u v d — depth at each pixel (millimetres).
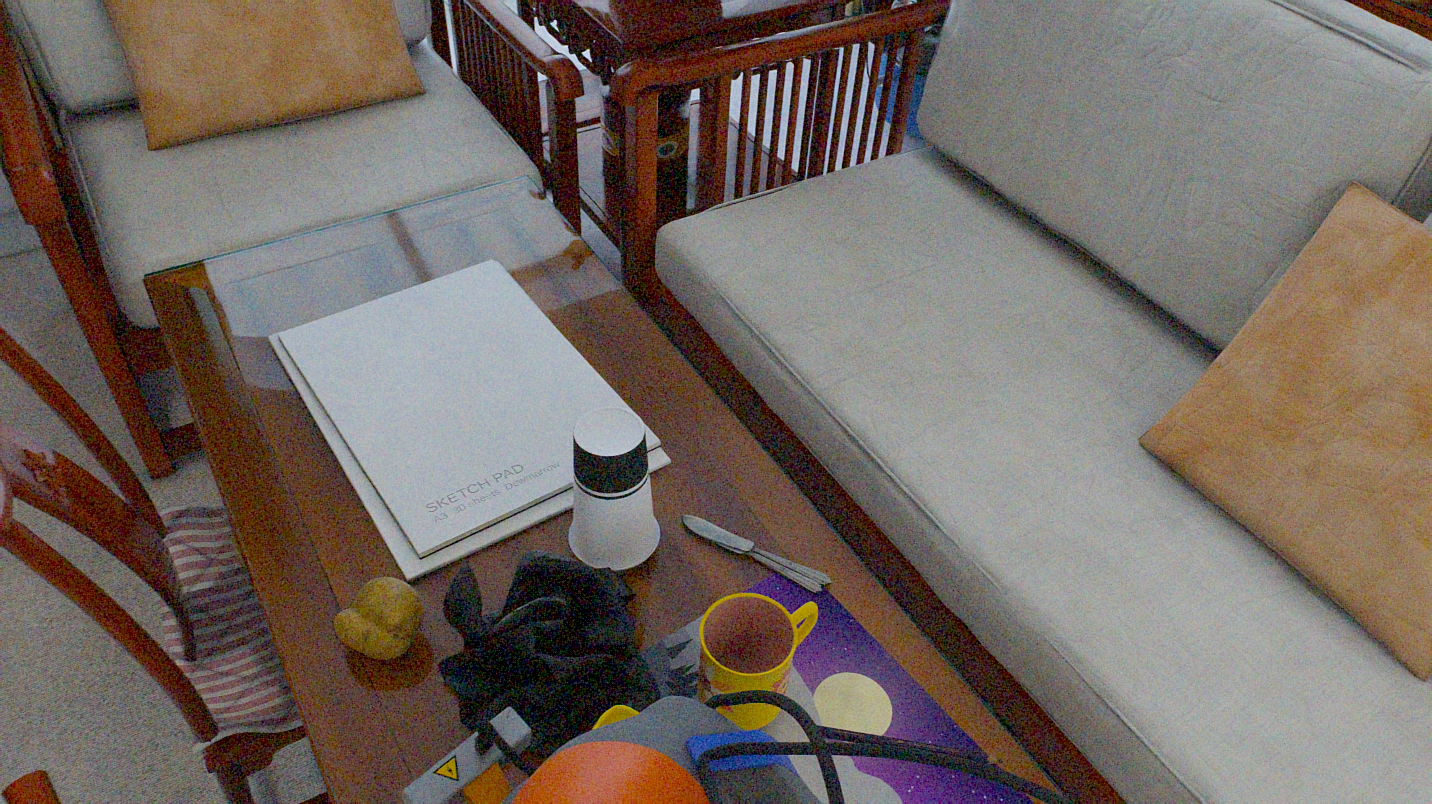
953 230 1827
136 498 1318
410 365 1308
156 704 1586
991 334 1629
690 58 1725
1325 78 1359
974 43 1822
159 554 1208
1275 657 1220
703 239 1785
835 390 1530
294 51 1917
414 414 1246
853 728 994
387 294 1444
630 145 1767
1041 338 1628
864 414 1497
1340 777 1121
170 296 1419
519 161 1945
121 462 1282
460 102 2078
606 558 1091
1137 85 1578
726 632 1006
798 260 1744
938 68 1917
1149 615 1257
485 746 720
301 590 1087
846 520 1558
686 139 2300
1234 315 1532
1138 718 1172
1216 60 1466
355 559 1119
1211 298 1551
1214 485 1374
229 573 1375
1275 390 1321
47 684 1602
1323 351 1289
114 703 1584
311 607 1073
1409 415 1209
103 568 1760
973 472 1422
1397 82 1301
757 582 1121
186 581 1342
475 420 1244
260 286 1444
